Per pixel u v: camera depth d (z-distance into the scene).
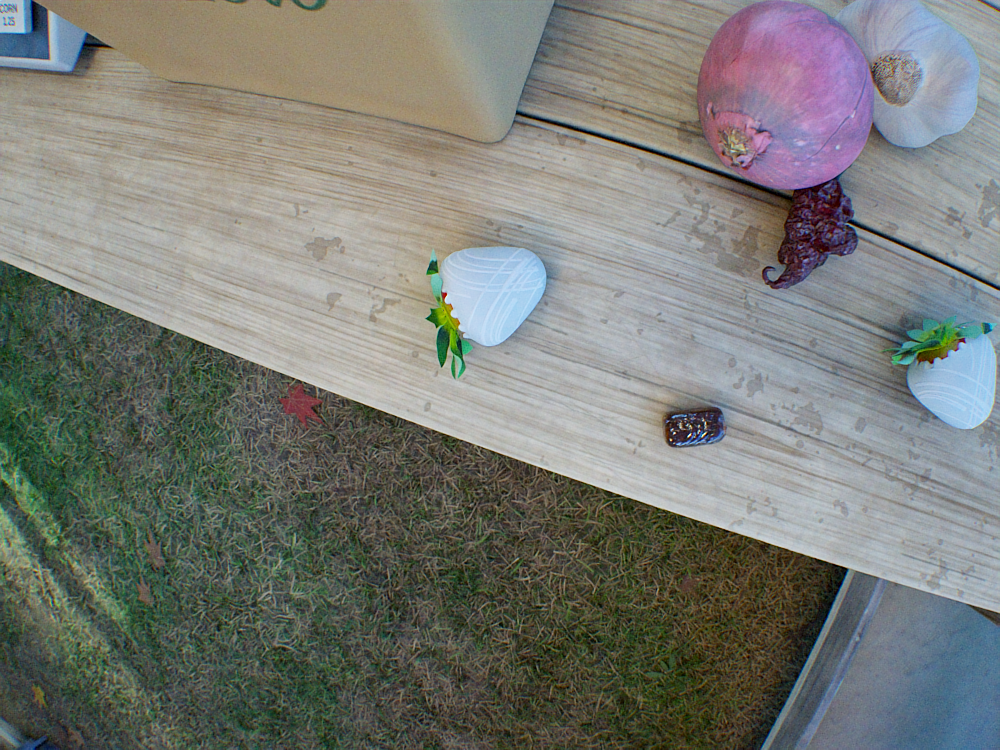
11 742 1.224
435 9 0.144
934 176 0.228
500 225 0.257
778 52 0.169
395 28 0.160
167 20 0.187
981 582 0.233
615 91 0.247
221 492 1.116
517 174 0.254
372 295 0.266
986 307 0.227
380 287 0.265
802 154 0.184
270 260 0.272
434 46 0.165
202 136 0.275
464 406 0.263
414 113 0.242
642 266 0.249
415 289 0.263
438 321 0.232
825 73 0.167
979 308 0.228
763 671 0.987
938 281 0.230
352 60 0.196
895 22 0.180
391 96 0.227
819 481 0.243
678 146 0.244
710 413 0.237
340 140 0.265
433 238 0.261
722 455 0.248
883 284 0.235
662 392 0.251
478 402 0.262
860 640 0.687
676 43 0.241
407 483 1.054
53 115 0.290
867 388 0.238
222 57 0.222
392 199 0.263
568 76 0.249
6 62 0.268
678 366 0.249
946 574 0.235
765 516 0.247
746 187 0.241
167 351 1.118
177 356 1.113
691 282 0.247
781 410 0.244
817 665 0.748
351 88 0.229
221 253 0.276
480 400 0.261
